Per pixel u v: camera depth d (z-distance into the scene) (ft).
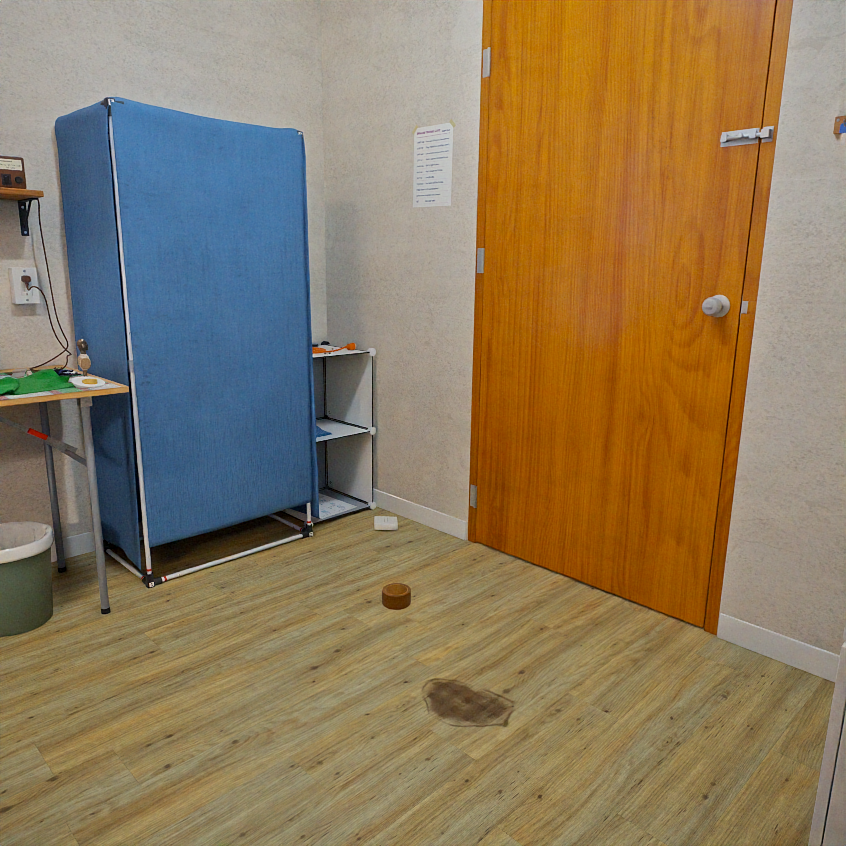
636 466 7.232
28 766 4.970
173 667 6.215
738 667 6.330
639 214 6.790
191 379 7.651
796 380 5.991
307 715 5.575
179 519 7.827
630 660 6.421
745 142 5.991
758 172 5.958
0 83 7.203
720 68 6.052
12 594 6.592
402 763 5.049
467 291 8.545
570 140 7.210
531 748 5.225
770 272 6.010
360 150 9.561
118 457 7.735
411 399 9.581
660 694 5.911
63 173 7.582
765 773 4.996
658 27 6.383
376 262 9.674
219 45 8.776
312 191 10.124
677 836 4.429
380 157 9.296
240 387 8.107
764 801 4.731
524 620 7.127
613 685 6.031
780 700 5.850
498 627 6.981
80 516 8.542
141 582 7.866
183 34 8.437
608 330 7.227
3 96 7.241
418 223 8.973
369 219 9.643
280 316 8.316
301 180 8.211
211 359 7.780
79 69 7.701
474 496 8.942
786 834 4.456
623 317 7.081
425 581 7.984
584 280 7.342
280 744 5.233
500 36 7.636
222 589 7.722
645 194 6.715
